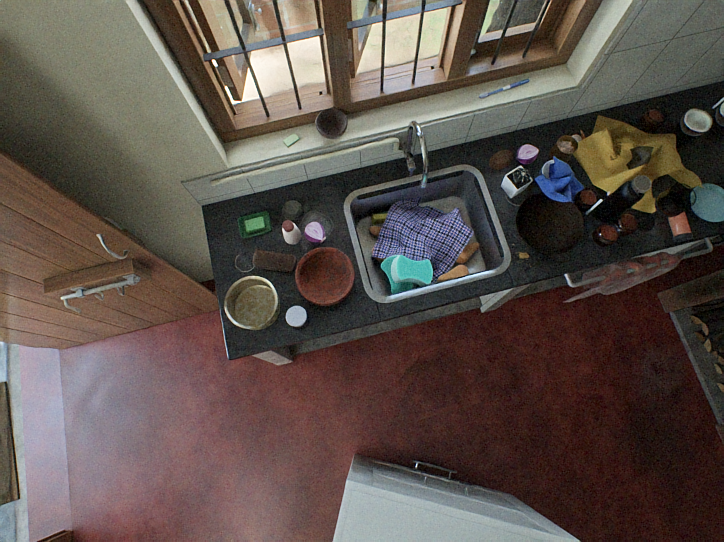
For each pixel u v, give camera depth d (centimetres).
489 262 174.8
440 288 157.4
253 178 158.4
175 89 111.8
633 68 152.9
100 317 205.8
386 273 171.8
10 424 230.0
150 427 229.2
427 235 175.3
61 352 240.0
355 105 150.6
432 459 222.8
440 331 239.3
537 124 173.1
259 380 234.3
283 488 220.5
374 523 147.1
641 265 158.9
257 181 161.0
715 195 164.3
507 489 218.6
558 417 226.9
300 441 226.1
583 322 239.2
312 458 223.9
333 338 233.4
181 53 113.3
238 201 167.6
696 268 245.9
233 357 152.5
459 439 225.0
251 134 151.3
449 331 239.3
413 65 152.3
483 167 169.4
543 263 159.2
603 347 235.6
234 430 228.0
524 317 240.5
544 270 158.5
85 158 127.7
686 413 226.3
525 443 224.0
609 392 229.6
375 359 236.1
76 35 91.5
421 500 148.7
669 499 216.2
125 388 234.5
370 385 232.7
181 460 224.8
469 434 225.5
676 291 227.6
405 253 171.6
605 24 135.0
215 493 220.5
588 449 222.7
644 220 160.9
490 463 221.8
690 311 236.3
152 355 238.7
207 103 132.3
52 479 223.5
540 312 241.1
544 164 162.1
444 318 241.1
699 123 169.9
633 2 123.6
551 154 168.3
